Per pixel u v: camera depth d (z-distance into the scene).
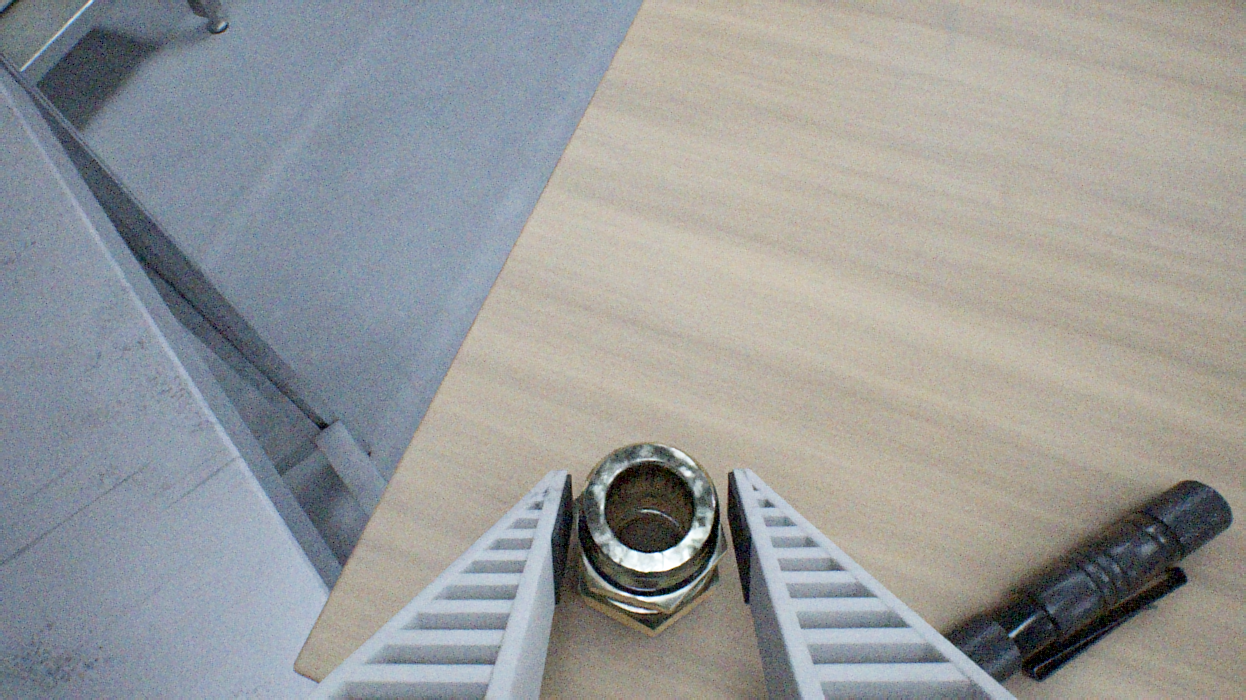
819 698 0.097
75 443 0.256
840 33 0.303
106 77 1.317
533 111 1.257
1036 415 0.224
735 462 0.220
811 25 0.305
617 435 0.224
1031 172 0.268
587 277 0.250
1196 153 0.270
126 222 0.508
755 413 0.227
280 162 1.216
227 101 1.283
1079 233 0.255
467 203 1.169
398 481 0.219
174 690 0.219
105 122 1.266
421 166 1.206
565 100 1.267
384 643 0.111
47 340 0.275
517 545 0.143
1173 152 0.271
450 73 1.302
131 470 0.251
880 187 0.266
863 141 0.276
